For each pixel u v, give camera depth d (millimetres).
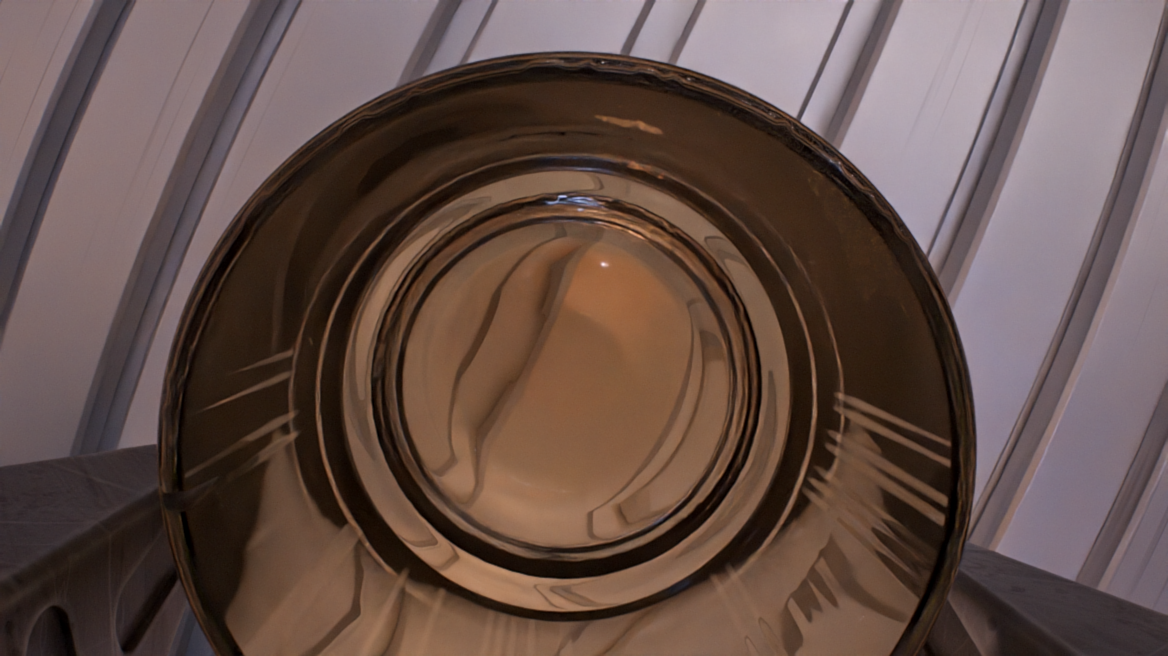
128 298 165
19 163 159
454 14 172
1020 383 173
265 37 171
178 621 76
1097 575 182
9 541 51
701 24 163
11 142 159
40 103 158
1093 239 172
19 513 57
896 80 165
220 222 163
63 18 157
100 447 178
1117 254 172
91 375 165
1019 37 177
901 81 166
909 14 164
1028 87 170
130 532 64
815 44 164
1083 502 176
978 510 187
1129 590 179
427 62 171
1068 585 78
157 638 71
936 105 166
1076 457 175
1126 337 173
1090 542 177
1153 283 172
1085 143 168
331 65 161
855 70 175
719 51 164
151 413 166
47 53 157
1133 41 166
